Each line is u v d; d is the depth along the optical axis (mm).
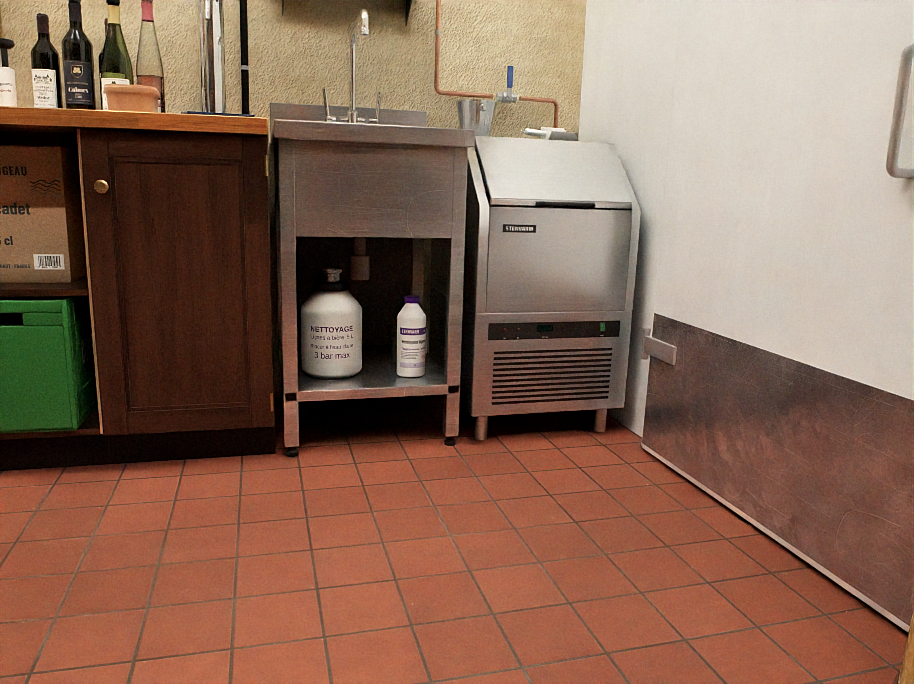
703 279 1756
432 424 2260
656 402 1981
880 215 1240
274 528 1544
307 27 2245
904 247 1194
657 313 1967
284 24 2225
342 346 2026
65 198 1763
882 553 1251
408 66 2356
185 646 1138
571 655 1151
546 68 2484
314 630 1194
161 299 1747
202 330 1790
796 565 1454
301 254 2396
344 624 1214
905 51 1119
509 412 2091
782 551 1511
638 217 2067
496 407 2076
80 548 1427
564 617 1255
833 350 1355
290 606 1260
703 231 1749
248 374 1842
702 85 1732
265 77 2244
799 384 1443
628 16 2193
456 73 2404
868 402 1275
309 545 1477
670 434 1916
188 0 2136
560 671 1111
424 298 2547
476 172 2000
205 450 1916
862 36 1261
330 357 2021
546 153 2093
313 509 1642
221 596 1282
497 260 1978
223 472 1832
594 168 2100
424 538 1524
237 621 1210
